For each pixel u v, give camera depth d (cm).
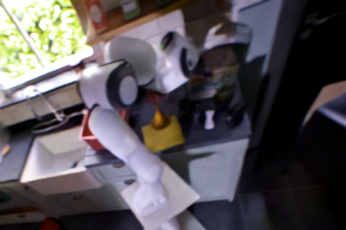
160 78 80.9
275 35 116.1
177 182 112.4
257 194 180.0
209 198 177.9
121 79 50.5
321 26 112.8
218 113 119.1
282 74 136.9
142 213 110.6
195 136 117.6
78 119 166.5
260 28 114.7
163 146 122.5
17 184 172.5
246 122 109.9
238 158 126.9
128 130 66.8
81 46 331.6
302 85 143.0
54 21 305.5
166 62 133.0
